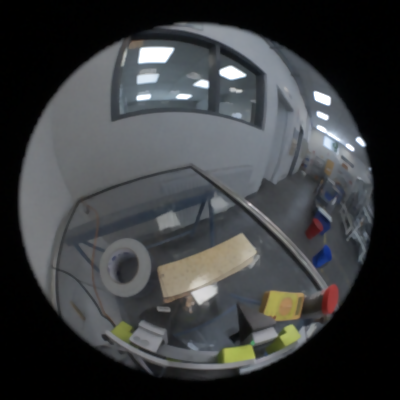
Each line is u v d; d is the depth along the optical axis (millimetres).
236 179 1050
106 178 512
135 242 187
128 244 180
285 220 1271
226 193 416
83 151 316
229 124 715
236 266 164
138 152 549
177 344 51
